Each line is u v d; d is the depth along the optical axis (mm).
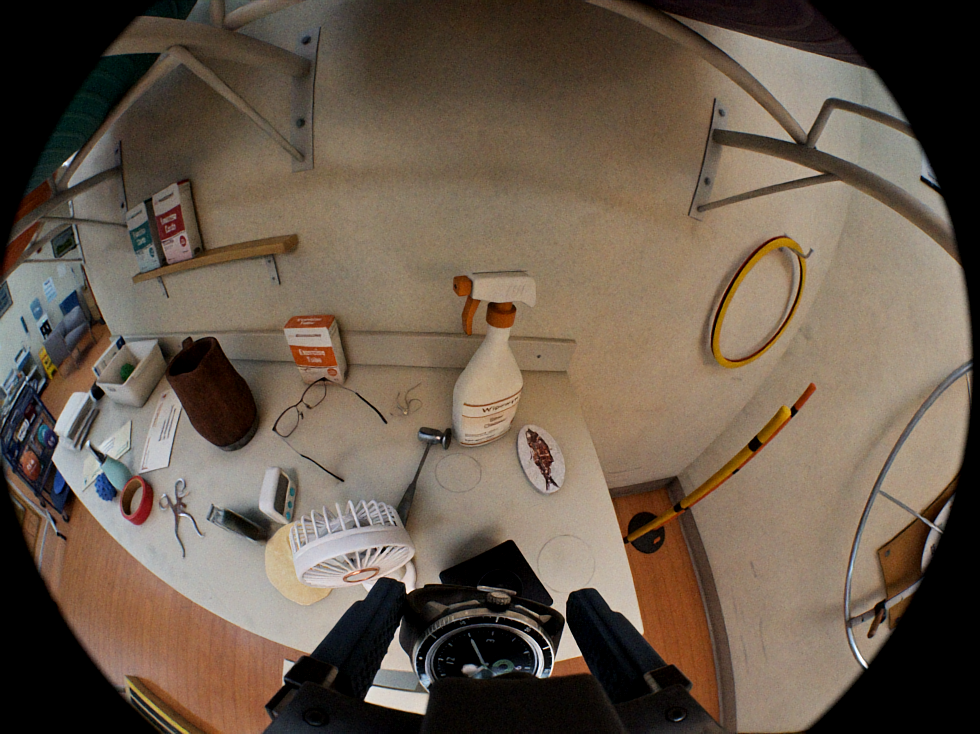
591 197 373
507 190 367
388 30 179
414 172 339
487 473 400
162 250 294
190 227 285
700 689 358
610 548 314
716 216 372
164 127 144
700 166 313
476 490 377
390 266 437
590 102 269
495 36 201
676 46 166
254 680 324
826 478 379
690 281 472
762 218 354
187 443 324
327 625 201
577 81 247
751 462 752
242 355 504
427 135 304
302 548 131
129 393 291
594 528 339
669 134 286
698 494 512
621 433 827
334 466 373
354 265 428
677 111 254
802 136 100
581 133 305
